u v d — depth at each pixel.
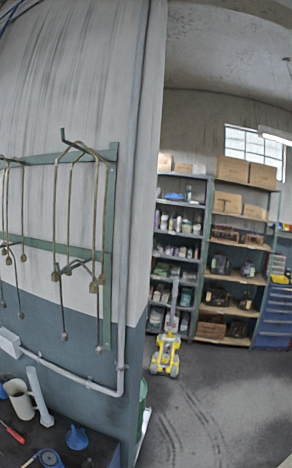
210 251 2.962
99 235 0.525
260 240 2.586
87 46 0.441
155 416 1.652
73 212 0.533
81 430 0.672
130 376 0.583
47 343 0.653
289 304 2.320
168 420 1.609
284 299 2.362
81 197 0.520
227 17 1.002
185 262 3.079
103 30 0.421
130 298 0.534
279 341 2.461
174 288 2.545
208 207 2.427
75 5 0.413
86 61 0.451
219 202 2.456
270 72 1.578
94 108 0.472
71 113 0.488
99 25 0.419
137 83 0.417
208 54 1.666
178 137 2.796
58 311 0.607
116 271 0.530
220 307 2.716
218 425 1.510
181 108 2.703
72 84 0.473
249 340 2.670
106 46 0.431
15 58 0.502
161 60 0.494
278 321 2.393
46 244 0.562
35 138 0.528
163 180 2.957
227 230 2.506
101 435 0.673
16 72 0.510
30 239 0.577
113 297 0.545
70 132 0.498
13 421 0.581
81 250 0.534
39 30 0.459
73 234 0.544
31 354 0.672
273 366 2.207
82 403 0.675
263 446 1.136
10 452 0.416
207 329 2.735
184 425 1.549
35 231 0.578
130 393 0.598
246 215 2.394
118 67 0.437
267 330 2.488
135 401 0.690
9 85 0.526
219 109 2.571
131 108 0.431
